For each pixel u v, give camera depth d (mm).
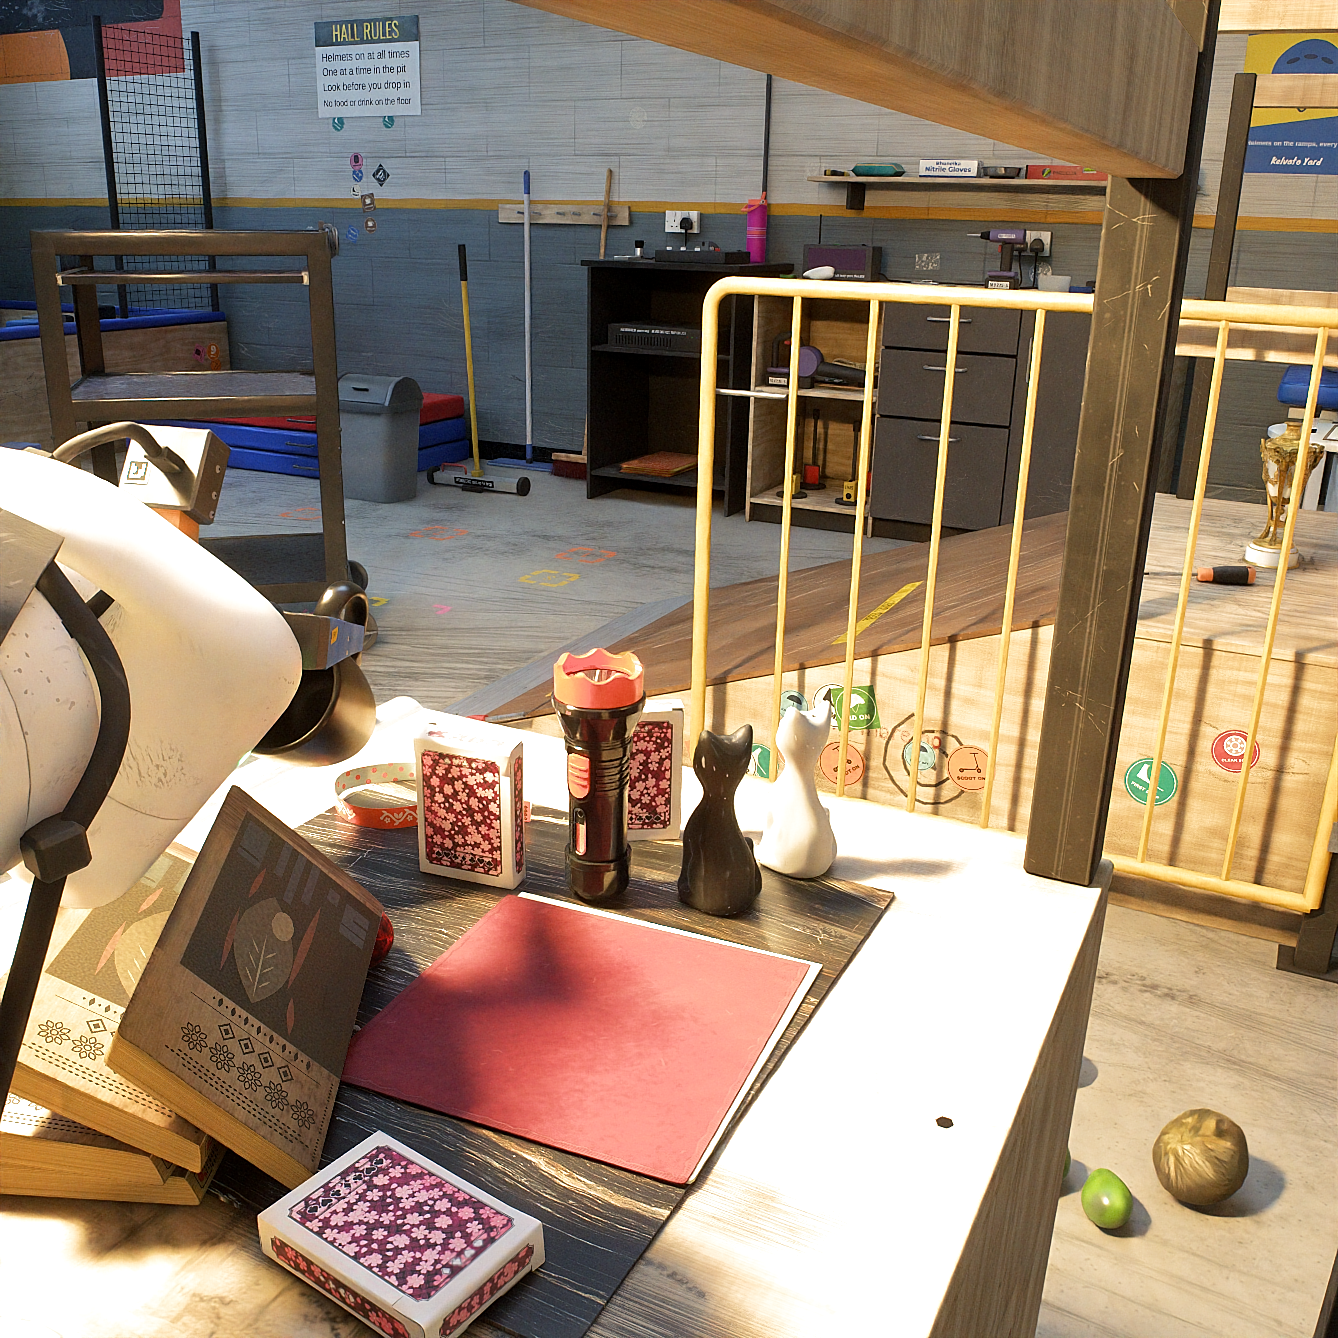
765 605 3152
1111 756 796
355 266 6154
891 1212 545
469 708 2920
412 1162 535
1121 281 708
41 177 6927
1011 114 343
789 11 197
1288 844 2046
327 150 6037
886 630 2408
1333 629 2071
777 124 5051
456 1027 655
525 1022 661
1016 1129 611
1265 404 4551
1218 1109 1693
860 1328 486
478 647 3460
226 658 457
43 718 303
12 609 298
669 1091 611
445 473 5471
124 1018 503
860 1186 560
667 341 4978
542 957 720
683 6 186
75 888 477
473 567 4244
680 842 864
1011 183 4529
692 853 777
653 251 5443
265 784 940
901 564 3166
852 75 266
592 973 706
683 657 2762
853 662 2217
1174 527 2764
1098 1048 1819
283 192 6222
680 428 5589
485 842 791
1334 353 1826
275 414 3130
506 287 5814
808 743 796
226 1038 542
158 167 6533
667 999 684
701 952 729
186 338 6370
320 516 4908
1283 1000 1940
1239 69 4285
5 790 293
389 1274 477
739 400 4959
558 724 2639
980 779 2254
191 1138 517
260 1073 545
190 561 468
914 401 4520
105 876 481
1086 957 790
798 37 214
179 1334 474
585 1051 639
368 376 5107
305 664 655
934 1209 547
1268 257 4412
